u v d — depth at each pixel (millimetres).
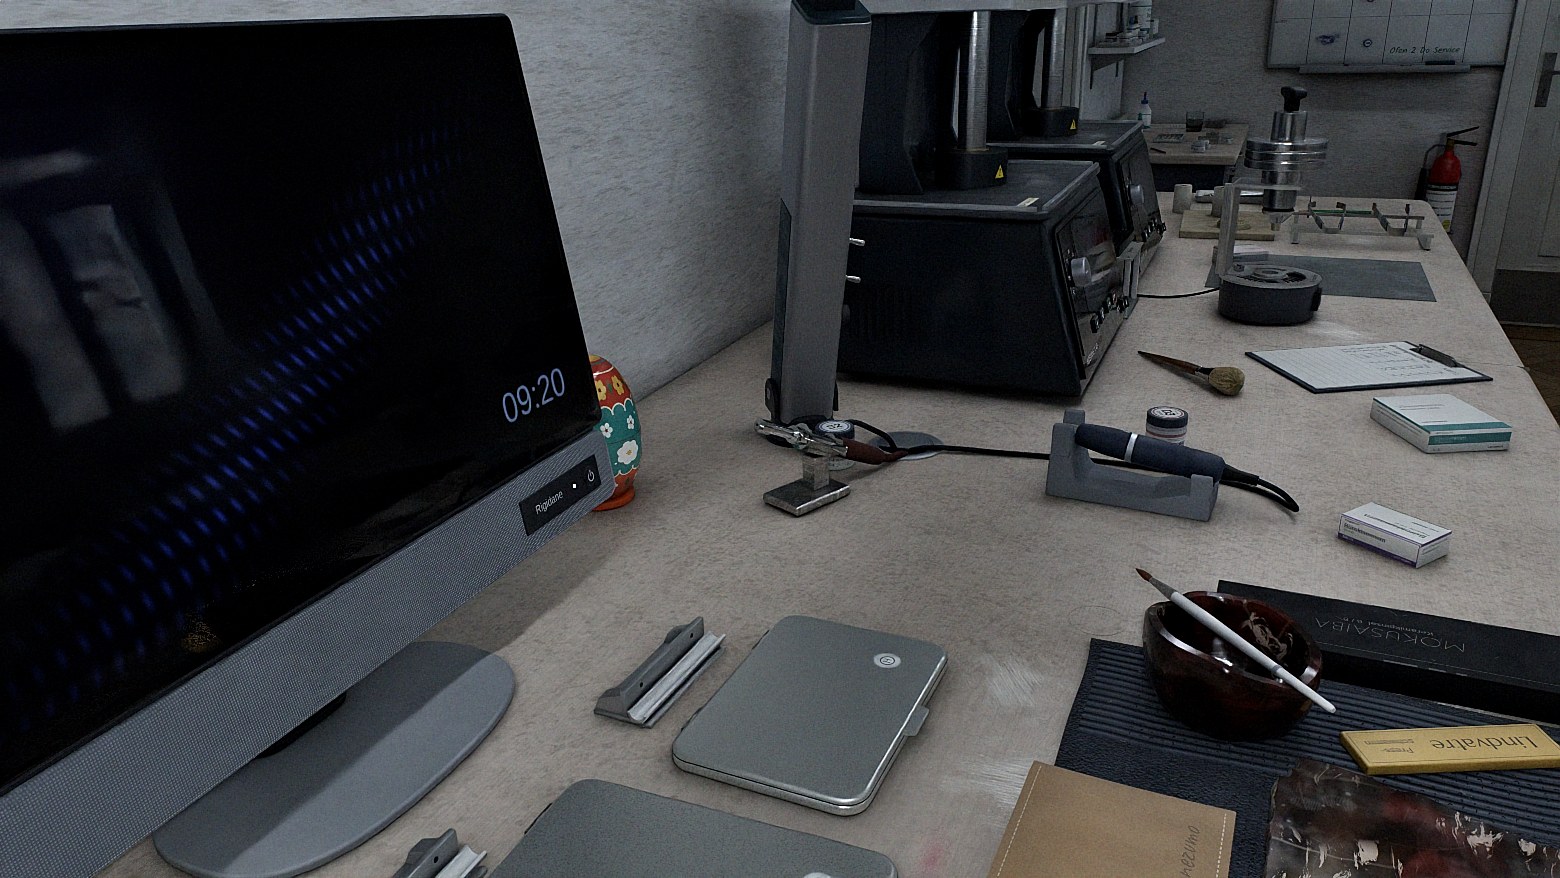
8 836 465
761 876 584
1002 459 1136
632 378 1330
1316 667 663
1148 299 1712
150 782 522
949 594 881
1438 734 676
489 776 689
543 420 791
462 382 716
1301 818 598
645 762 697
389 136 665
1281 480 1065
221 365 559
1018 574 908
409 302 676
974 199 1299
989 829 630
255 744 574
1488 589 861
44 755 477
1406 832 586
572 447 826
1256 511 1004
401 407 668
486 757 707
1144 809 610
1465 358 1393
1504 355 1399
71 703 488
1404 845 577
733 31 1461
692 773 685
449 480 703
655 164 1319
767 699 733
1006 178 1404
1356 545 936
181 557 536
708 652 793
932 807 649
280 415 590
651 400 1344
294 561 596
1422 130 4475
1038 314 1248
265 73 587
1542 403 1242
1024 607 859
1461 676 715
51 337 484
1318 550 930
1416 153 4510
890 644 791
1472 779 651
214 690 553
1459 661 730
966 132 1384
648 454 1181
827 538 981
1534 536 941
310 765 691
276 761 695
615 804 641
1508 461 1090
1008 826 600
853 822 639
